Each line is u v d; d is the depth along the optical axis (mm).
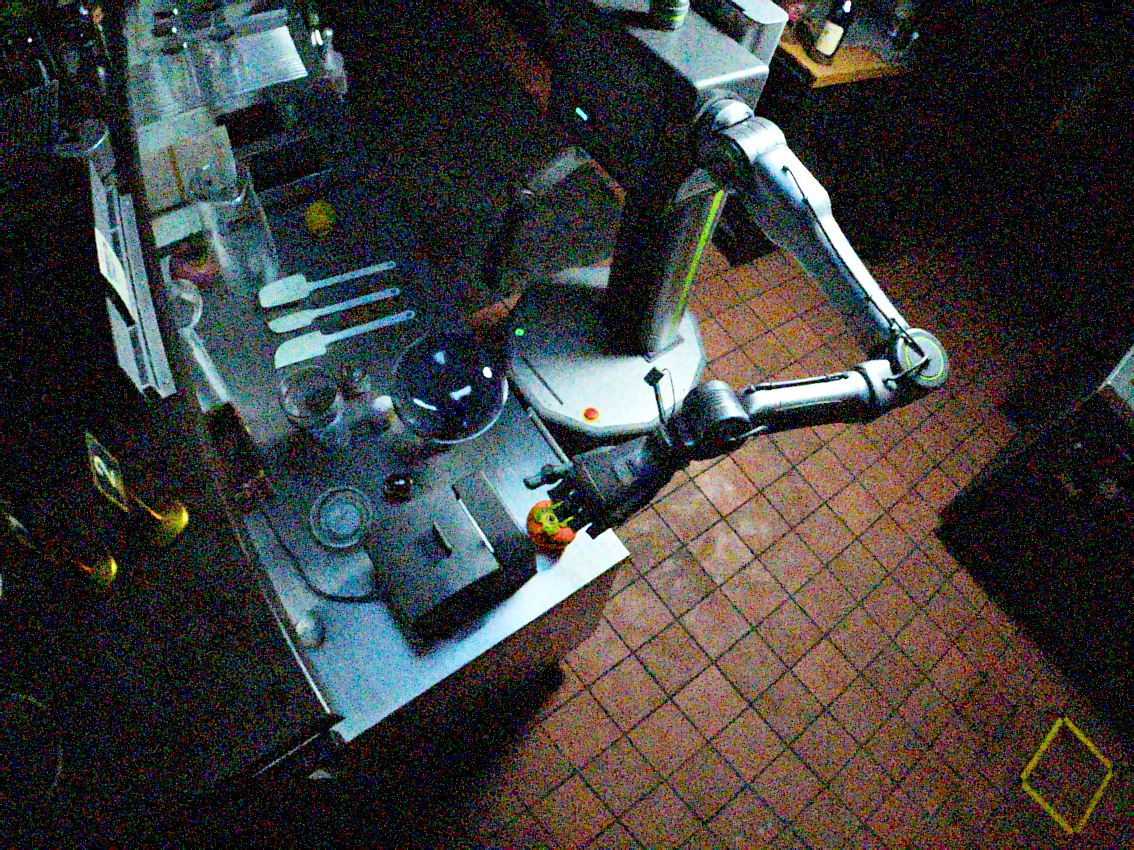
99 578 391
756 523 1904
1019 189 3740
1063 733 1857
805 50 1838
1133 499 1540
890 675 1779
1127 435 1481
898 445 2282
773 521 1930
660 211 1112
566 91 1094
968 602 2021
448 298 1063
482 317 1916
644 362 1766
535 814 1227
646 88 966
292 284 926
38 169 528
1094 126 4418
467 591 725
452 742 1244
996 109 2271
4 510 285
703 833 1346
